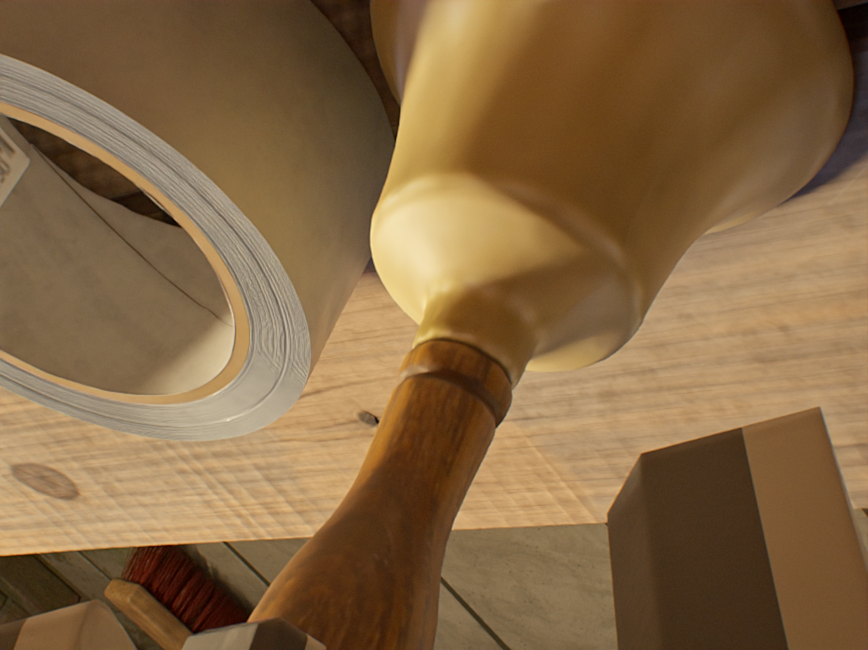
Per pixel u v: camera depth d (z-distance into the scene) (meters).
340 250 0.330
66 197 0.394
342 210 0.328
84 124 0.301
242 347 0.337
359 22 0.324
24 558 2.674
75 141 0.306
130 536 0.531
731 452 0.069
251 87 0.310
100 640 0.077
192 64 0.304
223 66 0.307
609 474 0.408
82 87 0.294
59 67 0.295
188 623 2.474
